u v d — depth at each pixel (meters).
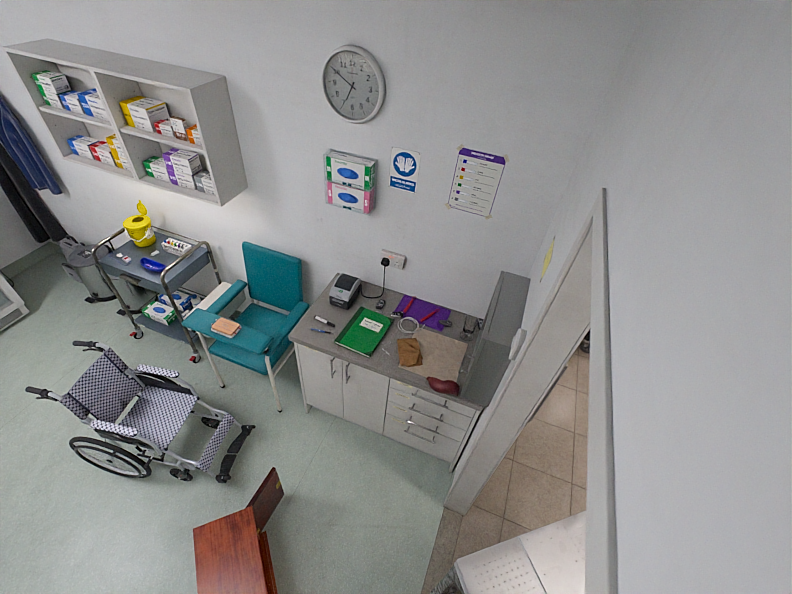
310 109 1.852
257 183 2.283
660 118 0.679
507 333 1.580
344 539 2.248
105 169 2.333
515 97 1.501
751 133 0.380
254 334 2.278
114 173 2.322
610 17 1.254
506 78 1.471
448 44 1.469
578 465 2.654
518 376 1.378
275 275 2.577
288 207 2.315
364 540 2.251
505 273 1.854
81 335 3.151
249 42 1.751
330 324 2.179
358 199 1.999
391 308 2.321
